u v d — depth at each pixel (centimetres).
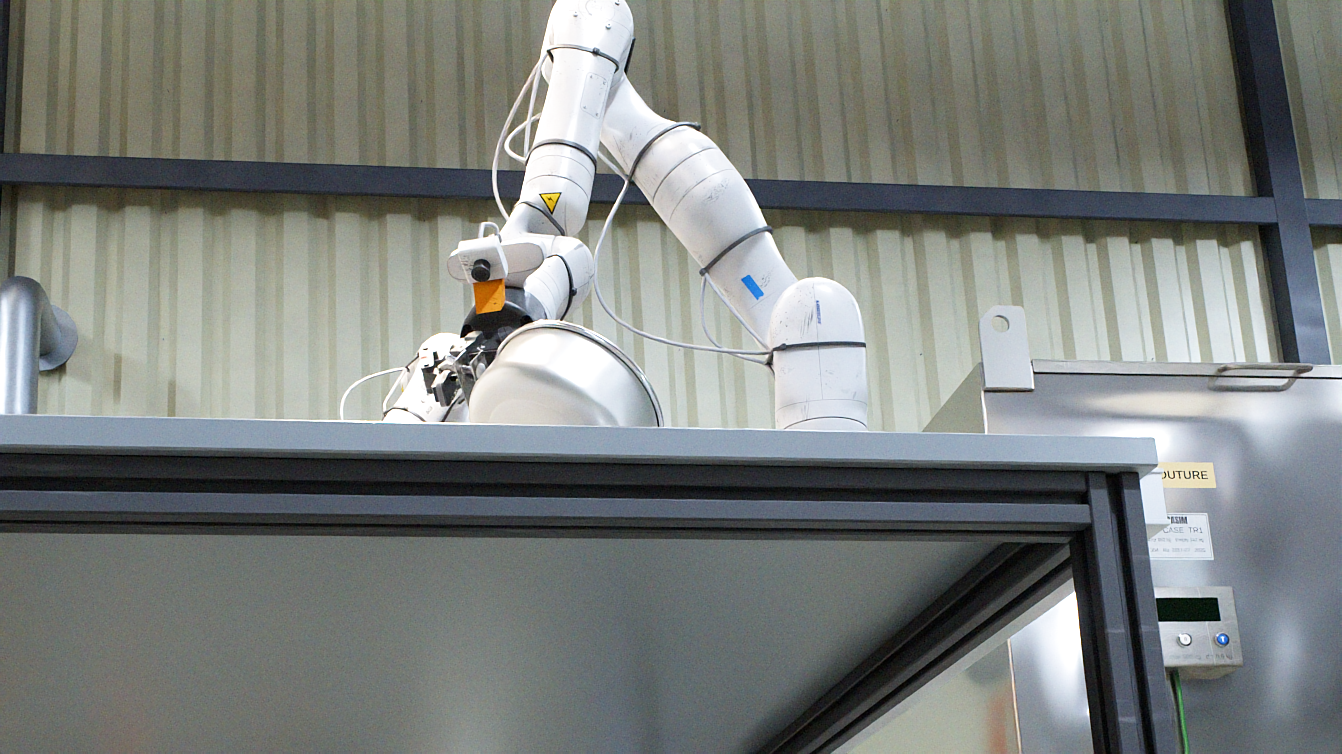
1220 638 294.7
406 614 142.2
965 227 695.2
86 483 105.7
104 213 645.8
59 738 181.4
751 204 175.3
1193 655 294.0
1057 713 292.6
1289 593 304.9
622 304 667.8
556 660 159.0
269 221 655.6
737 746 201.5
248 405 631.5
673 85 692.6
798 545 129.1
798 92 703.2
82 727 176.9
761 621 149.2
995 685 301.0
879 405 672.5
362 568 129.7
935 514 113.4
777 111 694.9
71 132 650.6
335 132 664.5
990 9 722.0
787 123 694.1
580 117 172.5
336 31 675.7
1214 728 296.3
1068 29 729.6
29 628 141.2
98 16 662.7
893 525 113.4
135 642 146.8
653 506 110.3
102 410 627.3
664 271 670.9
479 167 673.0
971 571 136.6
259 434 106.3
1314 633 303.5
